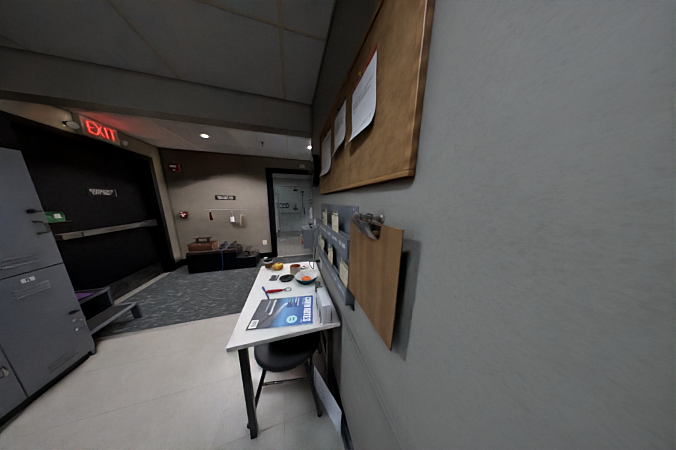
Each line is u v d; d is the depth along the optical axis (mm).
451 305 208
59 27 684
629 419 99
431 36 218
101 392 895
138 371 1006
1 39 739
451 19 192
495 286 162
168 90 975
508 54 144
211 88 1032
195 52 793
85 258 1470
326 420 791
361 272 405
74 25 676
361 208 460
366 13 383
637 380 96
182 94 997
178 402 855
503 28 147
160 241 2270
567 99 115
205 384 939
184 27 679
